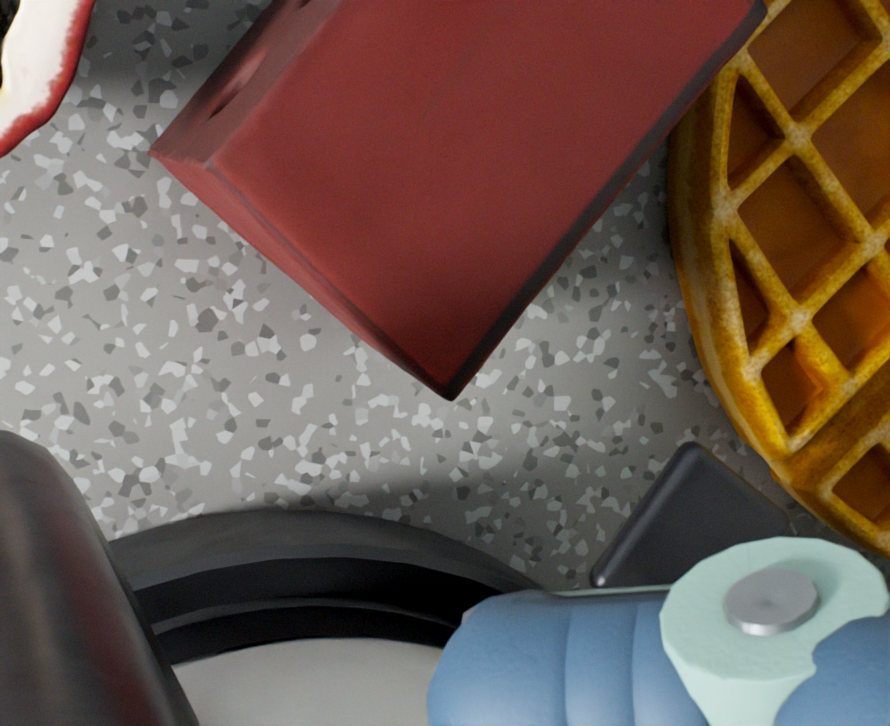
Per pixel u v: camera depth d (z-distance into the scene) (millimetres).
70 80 226
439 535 289
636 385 301
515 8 225
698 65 236
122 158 261
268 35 244
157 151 251
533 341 292
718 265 283
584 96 231
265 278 273
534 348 292
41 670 119
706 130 279
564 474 300
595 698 82
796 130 282
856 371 298
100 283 264
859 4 282
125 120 260
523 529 299
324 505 285
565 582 304
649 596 86
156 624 264
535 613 87
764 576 83
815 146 289
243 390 276
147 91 260
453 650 87
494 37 225
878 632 77
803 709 76
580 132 232
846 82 283
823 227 294
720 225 280
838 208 288
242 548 259
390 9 218
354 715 229
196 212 267
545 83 228
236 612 268
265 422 278
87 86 257
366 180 222
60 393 265
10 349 261
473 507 295
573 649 84
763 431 295
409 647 257
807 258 294
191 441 274
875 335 301
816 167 284
